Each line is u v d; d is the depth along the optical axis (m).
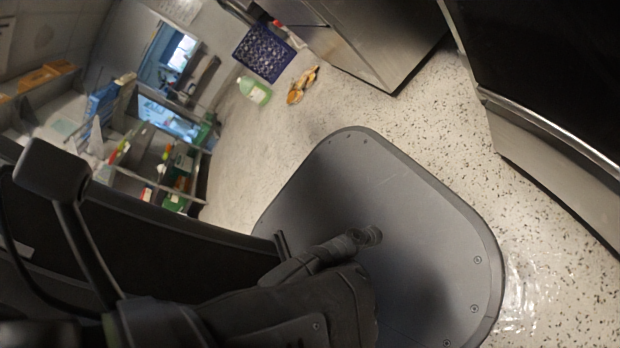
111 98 1.573
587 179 0.164
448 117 0.536
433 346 0.175
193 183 1.778
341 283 0.091
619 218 0.131
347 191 0.356
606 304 0.157
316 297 0.081
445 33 0.645
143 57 2.823
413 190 0.274
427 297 0.205
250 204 1.148
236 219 1.207
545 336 0.212
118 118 1.815
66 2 1.156
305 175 0.457
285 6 0.575
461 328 0.166
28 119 0.959
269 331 0.063
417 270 0.227
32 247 0.099
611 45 0.059
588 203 0.184
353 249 0.124
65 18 1.295
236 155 1.670
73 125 1.411
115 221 0.200
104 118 1.626
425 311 0.200
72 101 1.535
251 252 0.341
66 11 1.243
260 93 1.594
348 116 0.849
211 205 1.669
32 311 0.071
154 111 5.696
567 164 0.188
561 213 0.274
